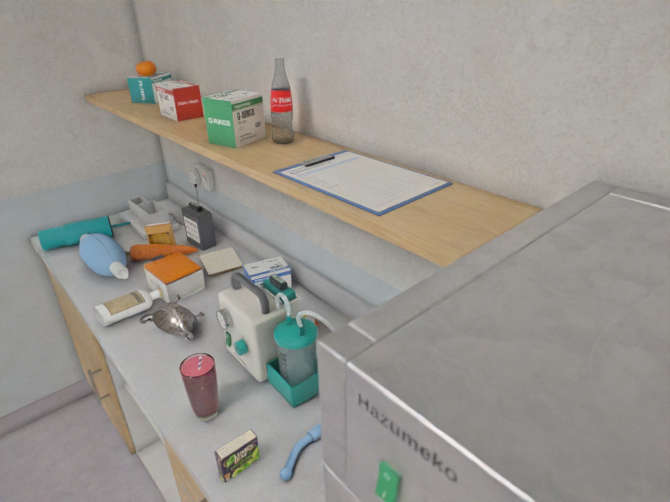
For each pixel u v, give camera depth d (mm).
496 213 853
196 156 1939
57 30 1776
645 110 700
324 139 1283
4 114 1758
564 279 523
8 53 1703
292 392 1104
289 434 1071
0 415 2136
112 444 2124
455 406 368
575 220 653
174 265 1565
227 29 1460
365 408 414
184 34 1675
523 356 416
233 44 1462
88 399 2361
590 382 388
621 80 711
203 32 1573
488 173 936
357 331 450
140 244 1765
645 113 702
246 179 1686
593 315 466
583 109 764
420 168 1063
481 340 436
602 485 308
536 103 818
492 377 395
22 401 2181
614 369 401
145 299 1466
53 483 1960
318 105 1255
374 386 392
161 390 1195
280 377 1133
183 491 1281
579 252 575
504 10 807
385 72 1047
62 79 1842
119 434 2040
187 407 1145
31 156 1863
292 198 1501
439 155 1011
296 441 1054
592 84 742
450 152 987
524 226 639
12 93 1752
